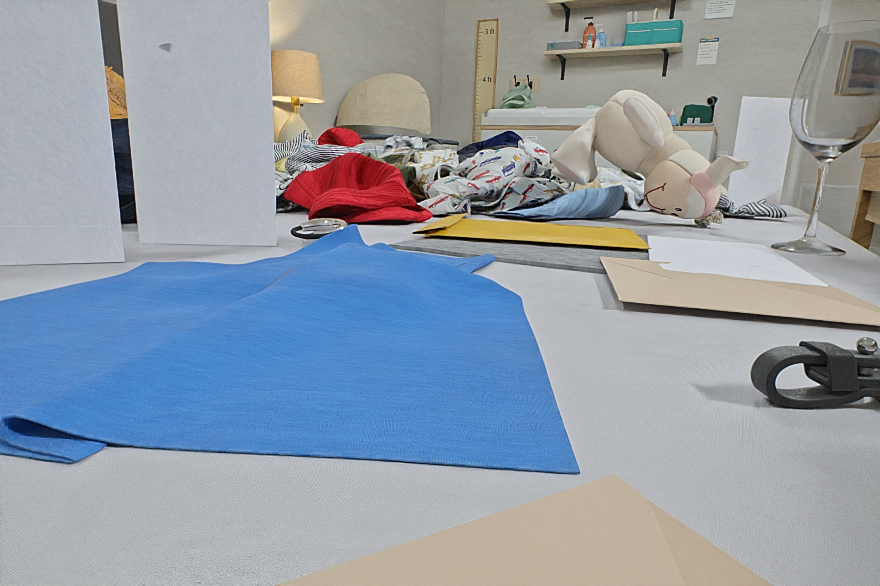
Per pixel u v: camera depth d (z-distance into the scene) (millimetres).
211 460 156
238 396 193
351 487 145
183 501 137
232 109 484
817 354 199
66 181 393
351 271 321
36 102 377
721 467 162
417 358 237
